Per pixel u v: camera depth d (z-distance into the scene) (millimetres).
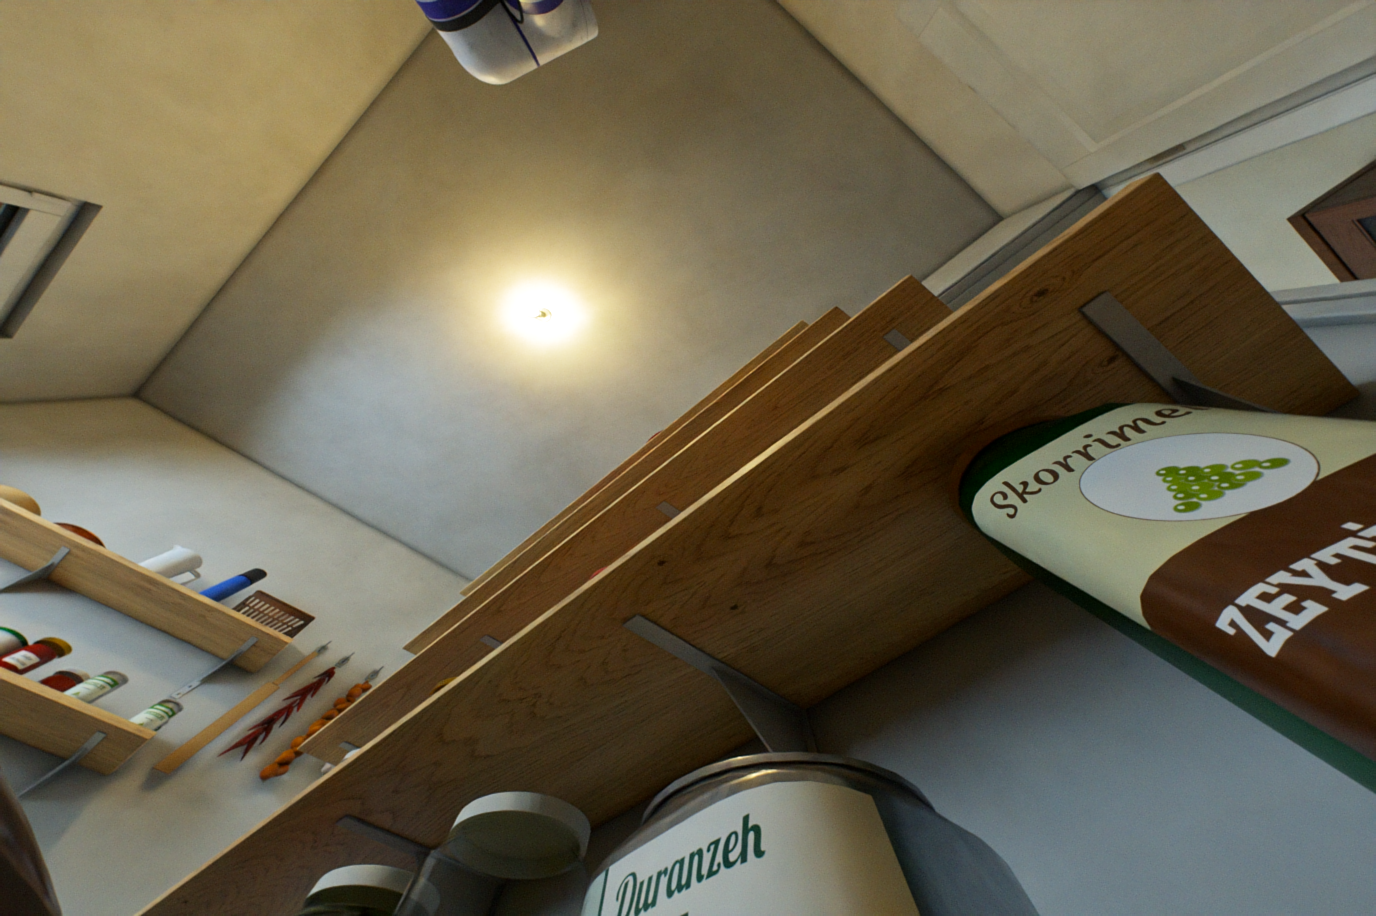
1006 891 169
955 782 315
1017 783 291
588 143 1773
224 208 1684
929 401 347
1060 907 236
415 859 523
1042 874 250
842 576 401
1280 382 341
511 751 477
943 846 170
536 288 1954
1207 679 174
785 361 1016
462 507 2312
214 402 2134
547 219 1864
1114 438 226
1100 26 978
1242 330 328
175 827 1114
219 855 547
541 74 1699
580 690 448
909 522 383
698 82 1704
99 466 1748
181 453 2021
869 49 1552
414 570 2279
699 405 1372
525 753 478
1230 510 160
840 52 1642
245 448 2211
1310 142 1291
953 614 414
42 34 1056
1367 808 199
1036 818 271
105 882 990
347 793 500
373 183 1824
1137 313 325
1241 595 139
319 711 1509
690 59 1681
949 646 405
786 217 1856
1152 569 164
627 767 484
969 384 343
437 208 1853
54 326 1620
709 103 1726
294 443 2201
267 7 1291
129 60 1189
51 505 1537
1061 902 237
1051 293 321
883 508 378
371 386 2103
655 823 190
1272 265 1667
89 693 1101
